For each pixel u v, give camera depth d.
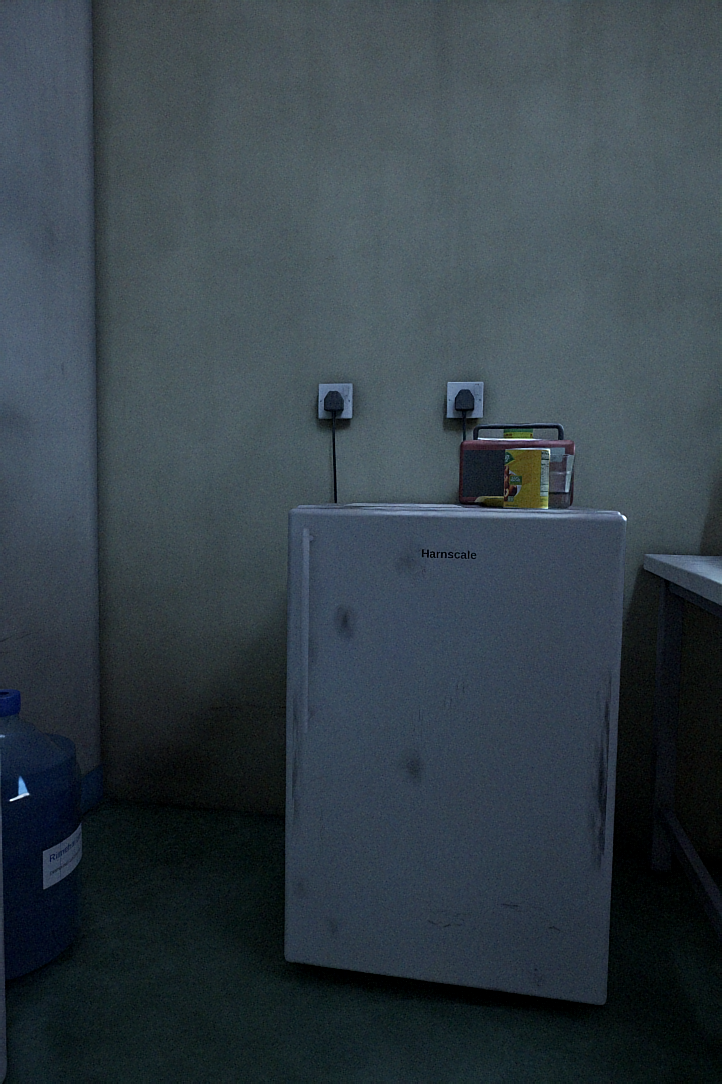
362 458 1.776
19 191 1.563
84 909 1.452
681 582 1.321
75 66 1.757
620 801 1.718
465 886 1.167
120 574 1.918
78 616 1.837
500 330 1.695
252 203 1.783
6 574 1.556
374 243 1.735
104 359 1.884
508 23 1.645
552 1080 1.046
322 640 1.183
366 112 1.717
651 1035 1.136
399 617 1.157
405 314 1.733
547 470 1.188
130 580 1.913
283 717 1.860
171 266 1.833
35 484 1.647
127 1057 1.076
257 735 1.877
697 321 1.615
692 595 1.385
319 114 1.738
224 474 1.845
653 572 1.543
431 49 1.680
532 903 1.149
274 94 1.755
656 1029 1.149
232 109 1.776
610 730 1.108
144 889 1.528
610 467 1.670
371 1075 1.050
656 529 1.661
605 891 1.126
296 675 1.195
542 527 1.106
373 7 1.698
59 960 1.294
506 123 1.661
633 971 1.288
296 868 1.219
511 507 1.192
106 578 1.926
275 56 1.748
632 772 1.708
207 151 1.795
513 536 1.115
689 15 1.576
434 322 1.722
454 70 1.674
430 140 1.695
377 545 1.155
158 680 1.918
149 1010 1.174
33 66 1.599
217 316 1.820
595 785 1.118
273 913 1.448
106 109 1.836
